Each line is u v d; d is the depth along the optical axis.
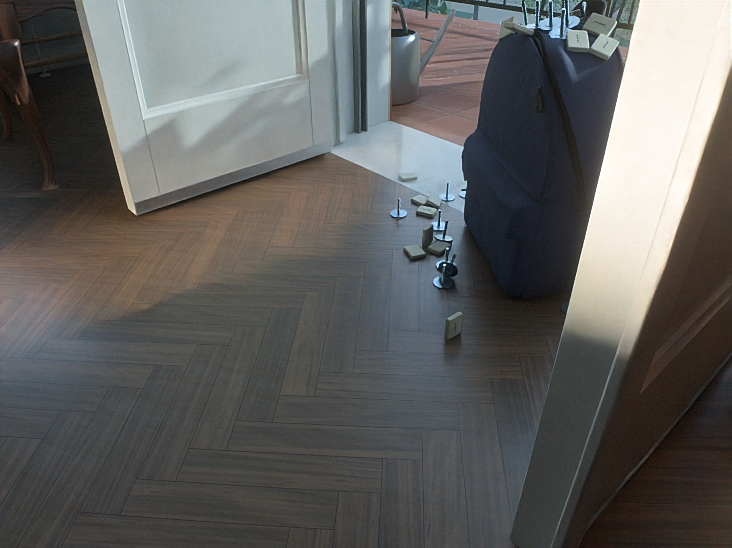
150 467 0.689
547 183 0.825
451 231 1.169
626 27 2.475
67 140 1.642
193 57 1.146
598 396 0.424
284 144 1.389
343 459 0.698
